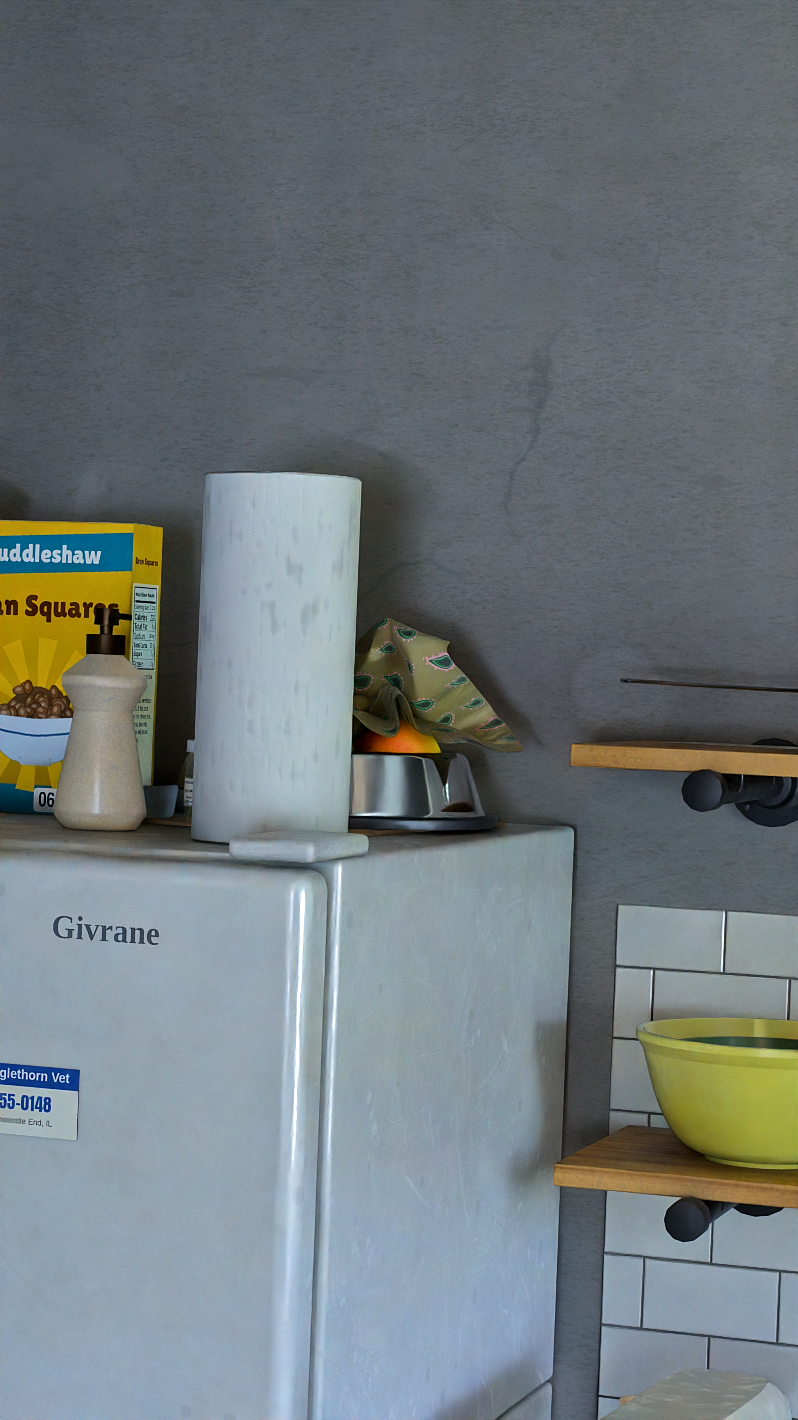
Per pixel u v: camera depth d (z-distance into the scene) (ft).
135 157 9.687
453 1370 8.163
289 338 9.523
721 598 9.086
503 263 9.298
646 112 9.152
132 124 9.690
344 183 9.462
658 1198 9.151
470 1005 8.167
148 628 8.621
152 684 8.665
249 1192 6.997
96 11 9.728
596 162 9.202
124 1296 7.099
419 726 8.504
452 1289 8.124
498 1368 8.563
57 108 9.774
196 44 9.618
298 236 9.511
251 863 7.231
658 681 8.578
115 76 9.708
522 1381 8.799
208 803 7.582
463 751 9.347
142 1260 7.084
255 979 6.990
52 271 9.782
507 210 9.293
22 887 7.178
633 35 9.163
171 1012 7.057
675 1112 8.463
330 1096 7.176
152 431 9.674
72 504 9.764
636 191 9.163
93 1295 7.125
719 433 9.085
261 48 9.548
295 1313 7.006
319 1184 7.180
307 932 6.981
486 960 8.287
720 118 9.079
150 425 9.676
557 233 9.243
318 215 9.490
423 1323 7.900
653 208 9.146
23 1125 7.175
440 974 7.909
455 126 9.345
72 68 9.756
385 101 9.417
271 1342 6.985
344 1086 7.246
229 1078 7.012
